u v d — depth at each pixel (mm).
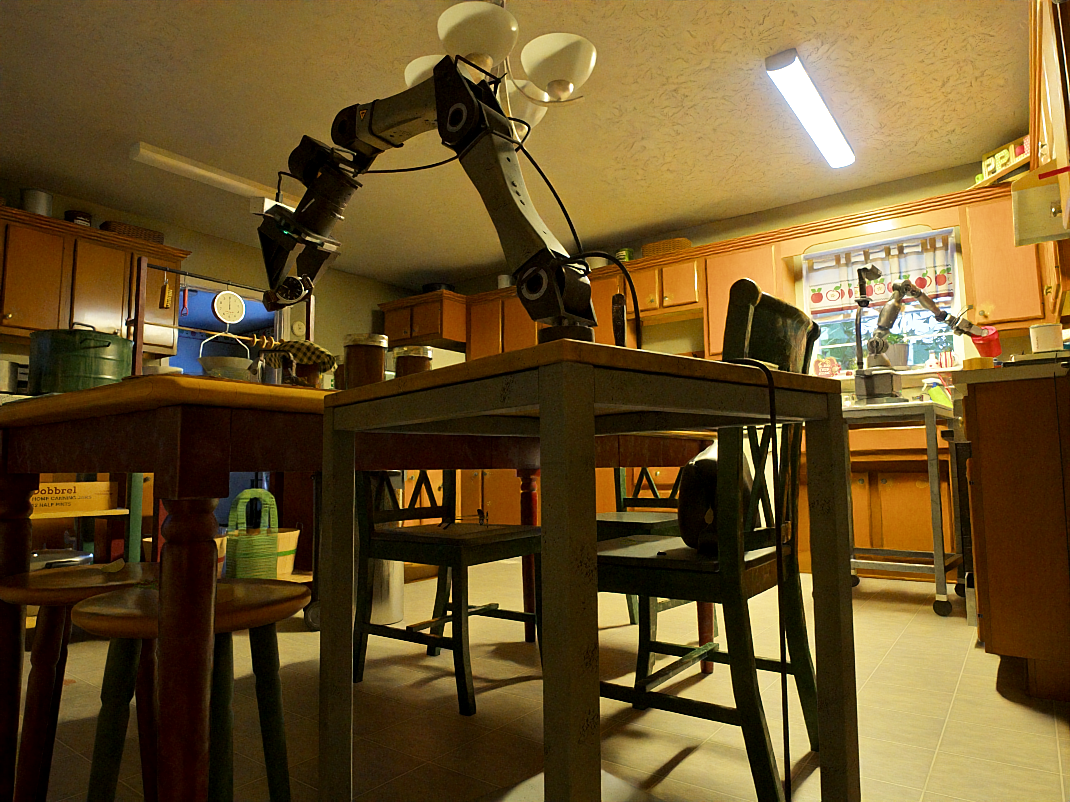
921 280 4219
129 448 921
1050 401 1832
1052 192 2417
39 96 3225
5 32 2739
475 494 5435
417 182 4313
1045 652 1796
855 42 2901
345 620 772
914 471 3678
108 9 2624
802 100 3233
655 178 4293
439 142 3785
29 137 3622
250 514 7969
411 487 3732
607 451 1657
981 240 3744
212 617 837
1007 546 1867
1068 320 3484
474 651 2381
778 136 3748
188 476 819
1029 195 2446
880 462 3797
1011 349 3890
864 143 3832
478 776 1405
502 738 1605
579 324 775
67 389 2537
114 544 2950
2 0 2548
